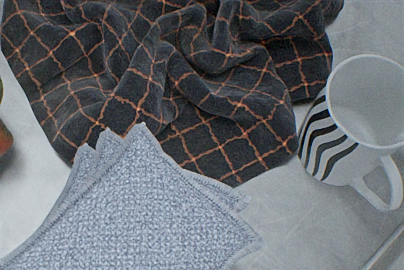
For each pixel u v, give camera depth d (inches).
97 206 12.95
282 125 17.85
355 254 17.76
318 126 16.19
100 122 17.59
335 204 18.22
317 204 18.27
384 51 19.52
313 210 18.23
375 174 18.38
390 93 16.50
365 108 18.01
